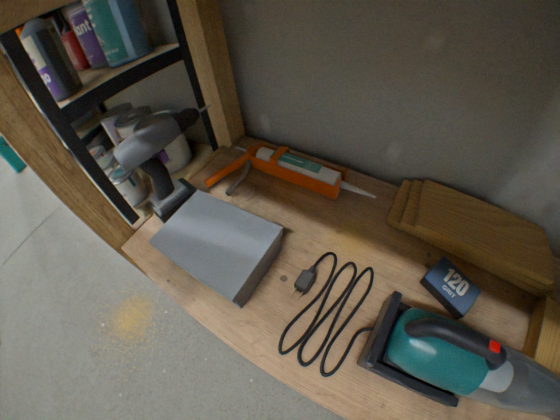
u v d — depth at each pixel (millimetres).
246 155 590
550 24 170
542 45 198
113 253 764
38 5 140
